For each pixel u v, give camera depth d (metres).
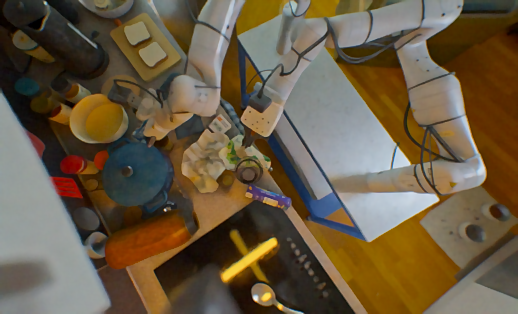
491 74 1.824
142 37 0.840
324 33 0.443
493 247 1.544
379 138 0.863
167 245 0.588
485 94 1.788
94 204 0.730
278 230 0.707
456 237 1.555
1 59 0.798
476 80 1.815
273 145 1.478
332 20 0.474
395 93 1.797
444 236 1.556
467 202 1.600
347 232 0.938
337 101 0.898
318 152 0.852
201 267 0.684
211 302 0.083
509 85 1.802
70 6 0.841
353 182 0.826
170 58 0.834
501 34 1.899
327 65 0.934
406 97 1.789
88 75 0.811
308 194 1.407
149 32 0.859
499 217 1.563
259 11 1.392
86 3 0.892
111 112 0.755
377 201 0.811
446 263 1.522
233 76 1.836
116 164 0.644
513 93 1.787
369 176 0.819
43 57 0.814
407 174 0.588
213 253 0.693
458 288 1.461
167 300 0.670
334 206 1.390
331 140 0.862
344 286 0.676
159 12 1.715
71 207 0.637
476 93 1.790
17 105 0.711
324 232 1.565
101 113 0.755
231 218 0.716
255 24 1.455
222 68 1.853
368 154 0.850
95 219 0.628
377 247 1.542
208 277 0.121
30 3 0.633
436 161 0.540
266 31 0.973
